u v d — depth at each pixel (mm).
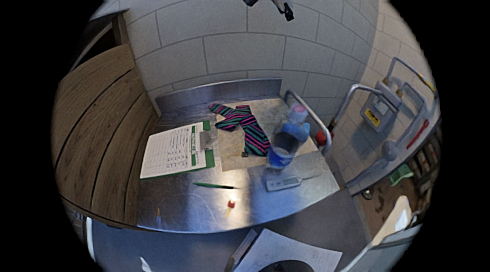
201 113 534
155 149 388
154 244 622
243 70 556
